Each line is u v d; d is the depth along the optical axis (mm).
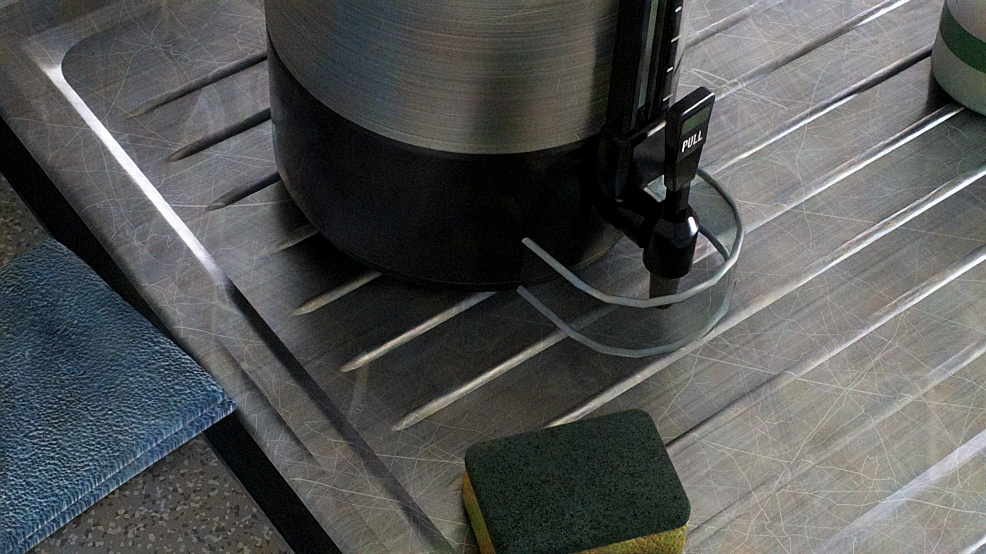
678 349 959
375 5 865
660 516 844
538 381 943
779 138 1083
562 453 866
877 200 1050
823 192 1053
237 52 1110
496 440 869
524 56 871
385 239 958
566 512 842
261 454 899
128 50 1106
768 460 915
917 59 1138
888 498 902
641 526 840
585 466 861
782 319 982
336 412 919
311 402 916
